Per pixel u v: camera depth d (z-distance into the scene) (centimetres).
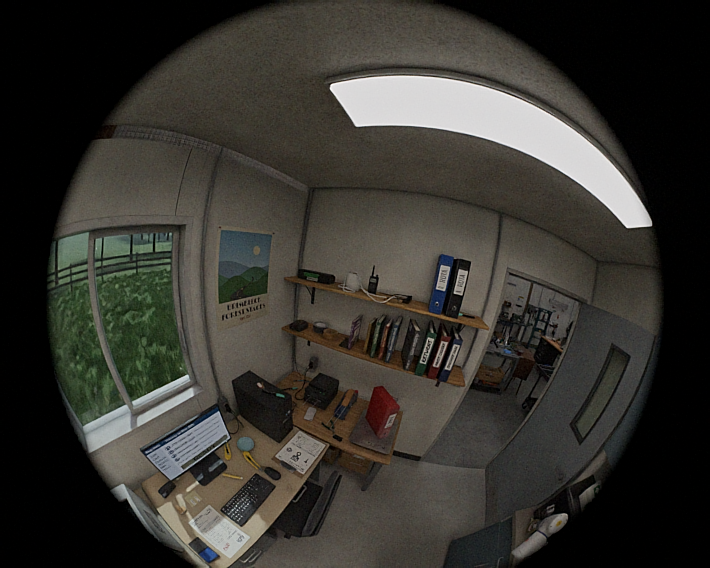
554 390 84.5
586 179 15.9
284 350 160.6
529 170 39.2
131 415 34.7
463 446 165.7
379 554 47.3
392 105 31.1
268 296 127.9
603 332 44.2
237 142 57.0
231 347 102.4
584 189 23.1
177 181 45.5
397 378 142.6
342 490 113.9
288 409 99.3
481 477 114.3
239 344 108.9
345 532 70.1
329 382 146.3
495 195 74.5
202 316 79.3
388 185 110.1
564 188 32.9
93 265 19.2
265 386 101.7
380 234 127.2
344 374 159.6
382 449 101.1
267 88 26.5
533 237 87.2
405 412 145.9
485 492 92.8
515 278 515.7
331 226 138.7
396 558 41.4
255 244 104.5
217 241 78.5
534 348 488.1
